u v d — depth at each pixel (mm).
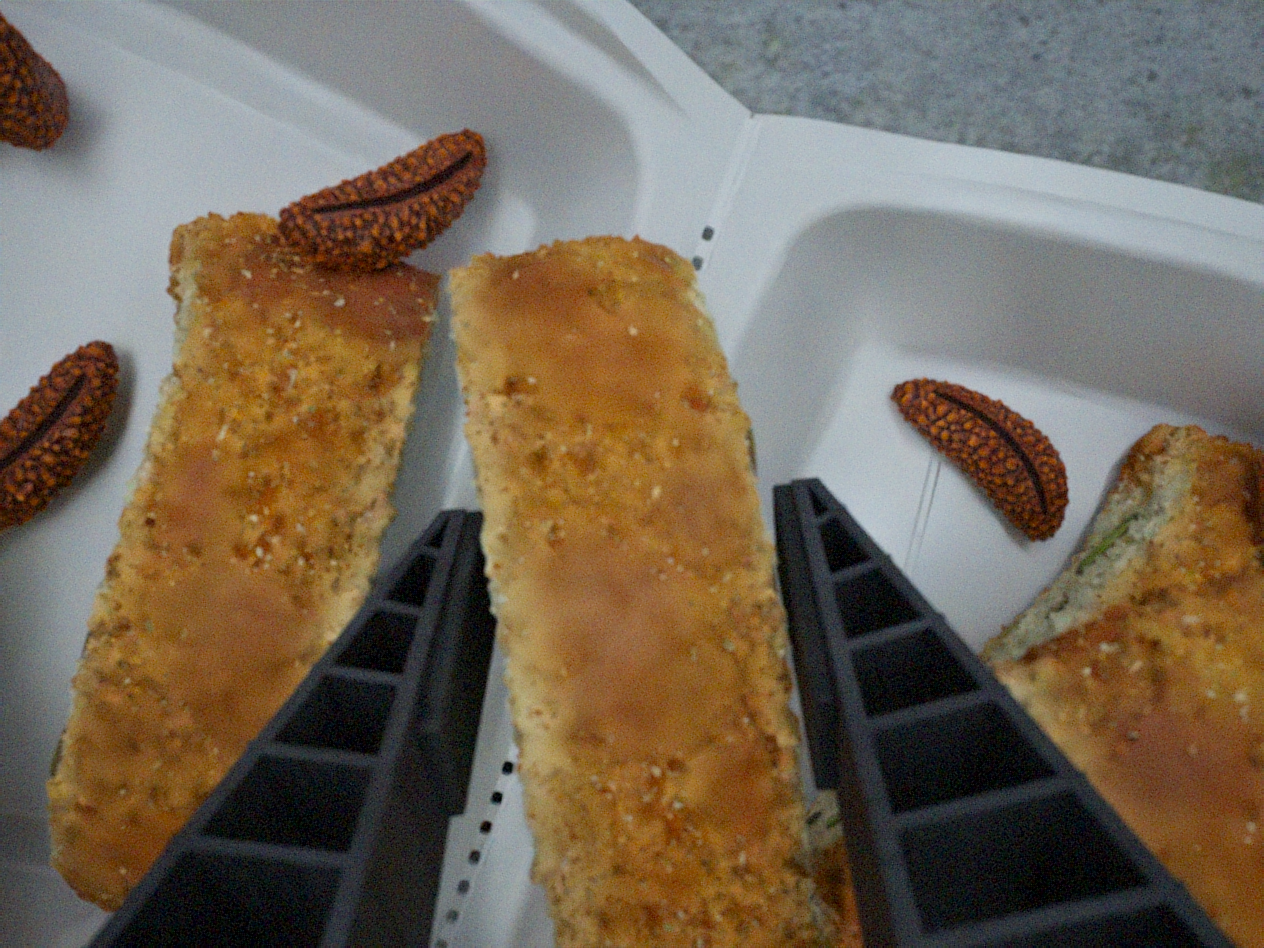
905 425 151
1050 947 66
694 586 97
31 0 129
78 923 136
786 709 102
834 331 145
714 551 98
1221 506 125
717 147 127
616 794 97
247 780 83
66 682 138
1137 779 83
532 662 96
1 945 130
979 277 132
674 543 98
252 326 118
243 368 116
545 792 96
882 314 145
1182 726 83
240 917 81
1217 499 127
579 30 121
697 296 115
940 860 75
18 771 138
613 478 98
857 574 97
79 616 138
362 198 120
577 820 96
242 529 112
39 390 127
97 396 128
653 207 126
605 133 128
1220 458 132
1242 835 81
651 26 121
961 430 141
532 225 148
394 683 90
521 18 120
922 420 143
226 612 113
